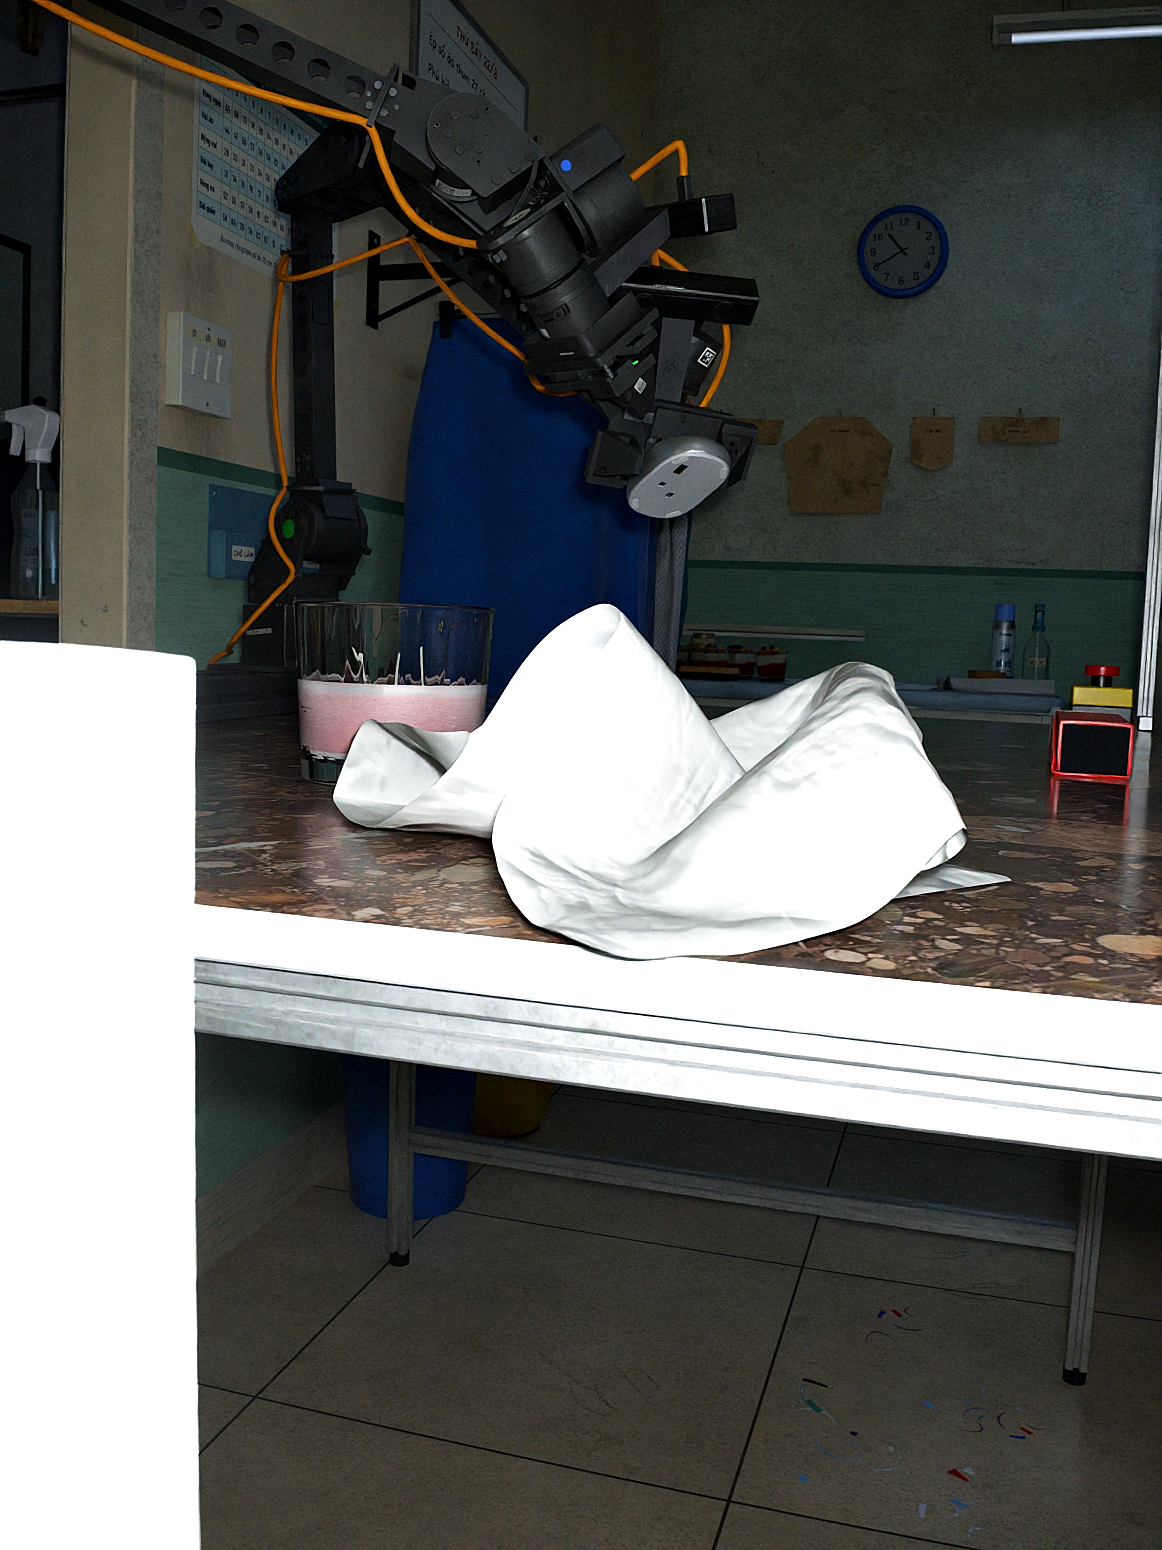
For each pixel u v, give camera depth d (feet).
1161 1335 6.114
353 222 7.226
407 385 8.030
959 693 10.980
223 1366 5.610
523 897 1.501
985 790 2.999
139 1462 0.389
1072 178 12.095
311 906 1.540
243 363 6.280
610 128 11.638
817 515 13.025
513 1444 5.153
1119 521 12.248
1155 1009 1.241
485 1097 8.196
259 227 6.315
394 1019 1.529
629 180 3.184
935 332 12.563
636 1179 6.186
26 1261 0.326
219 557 6.102
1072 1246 5.632
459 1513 4.722
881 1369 5.782
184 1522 0.440
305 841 1.986
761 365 13.051
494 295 4.209
